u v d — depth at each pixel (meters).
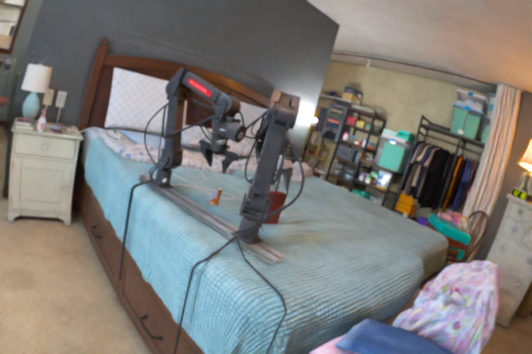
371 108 4.984
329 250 1.127
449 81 3.964
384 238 1.492
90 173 1.677
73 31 1.787
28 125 1.494
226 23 2.620
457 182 3.507
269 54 3.063
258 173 0.923
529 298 2.277
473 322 0.661
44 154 1.631
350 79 5.297
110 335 1.129
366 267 1.031
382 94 4.846
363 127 4.654
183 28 2.378
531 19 1.416
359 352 0.595
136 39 2.154
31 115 1.647
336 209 1.826
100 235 1.575
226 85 2.789
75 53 1.867
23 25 3.170
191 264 0.835
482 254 3.031
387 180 4.161
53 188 1.741
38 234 1.596
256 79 3.071
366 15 2.964
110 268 1.430
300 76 3.448
